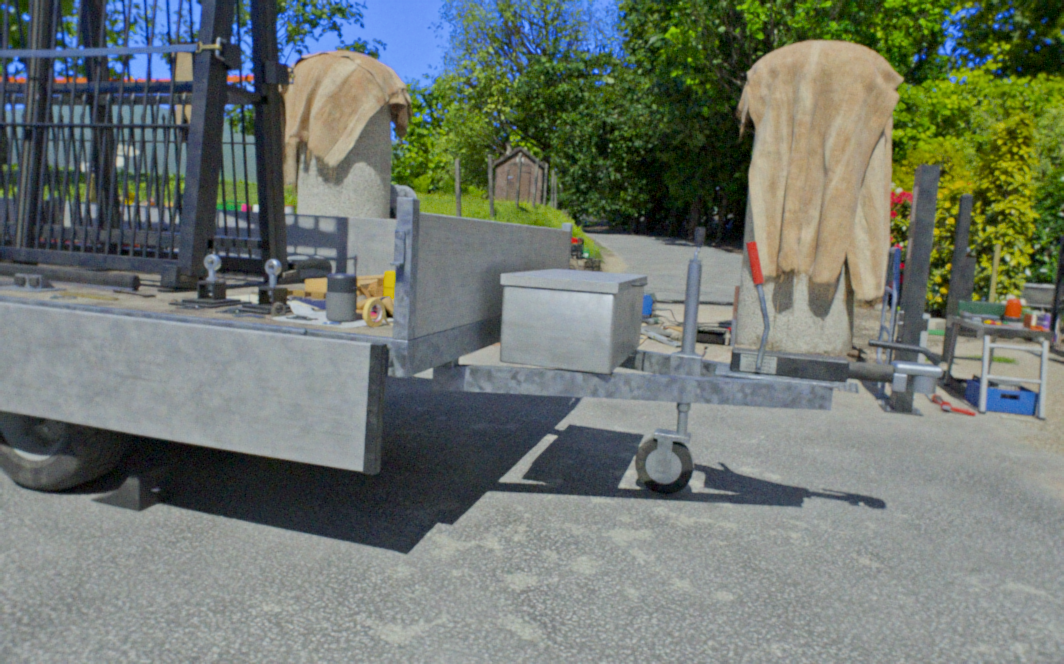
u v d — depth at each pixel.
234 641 1.450
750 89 5.963
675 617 1.652
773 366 2.145
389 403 3.507
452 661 1.431
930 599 1.804
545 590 1.741
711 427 3.415
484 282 2.112
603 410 3.618
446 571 1.808
